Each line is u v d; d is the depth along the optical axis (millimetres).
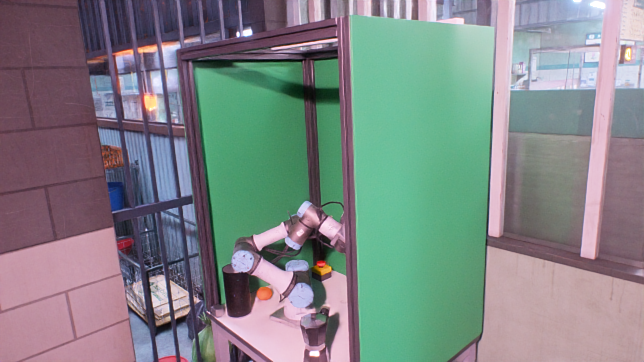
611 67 1240
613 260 1359
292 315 1681
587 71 8685
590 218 1354
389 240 1126
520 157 1561
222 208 1794
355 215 1034
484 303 1650
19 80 1425
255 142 1858
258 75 1822
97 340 1709
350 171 1017
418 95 1123
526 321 1541
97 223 1651
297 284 1543
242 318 1744
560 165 1468
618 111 1328
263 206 1932
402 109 1087
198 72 1644
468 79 1274
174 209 3626
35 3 1427
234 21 2496
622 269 1296
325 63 1910
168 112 1836
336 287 1965
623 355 1332
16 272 1491
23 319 1524
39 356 1575
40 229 1523
